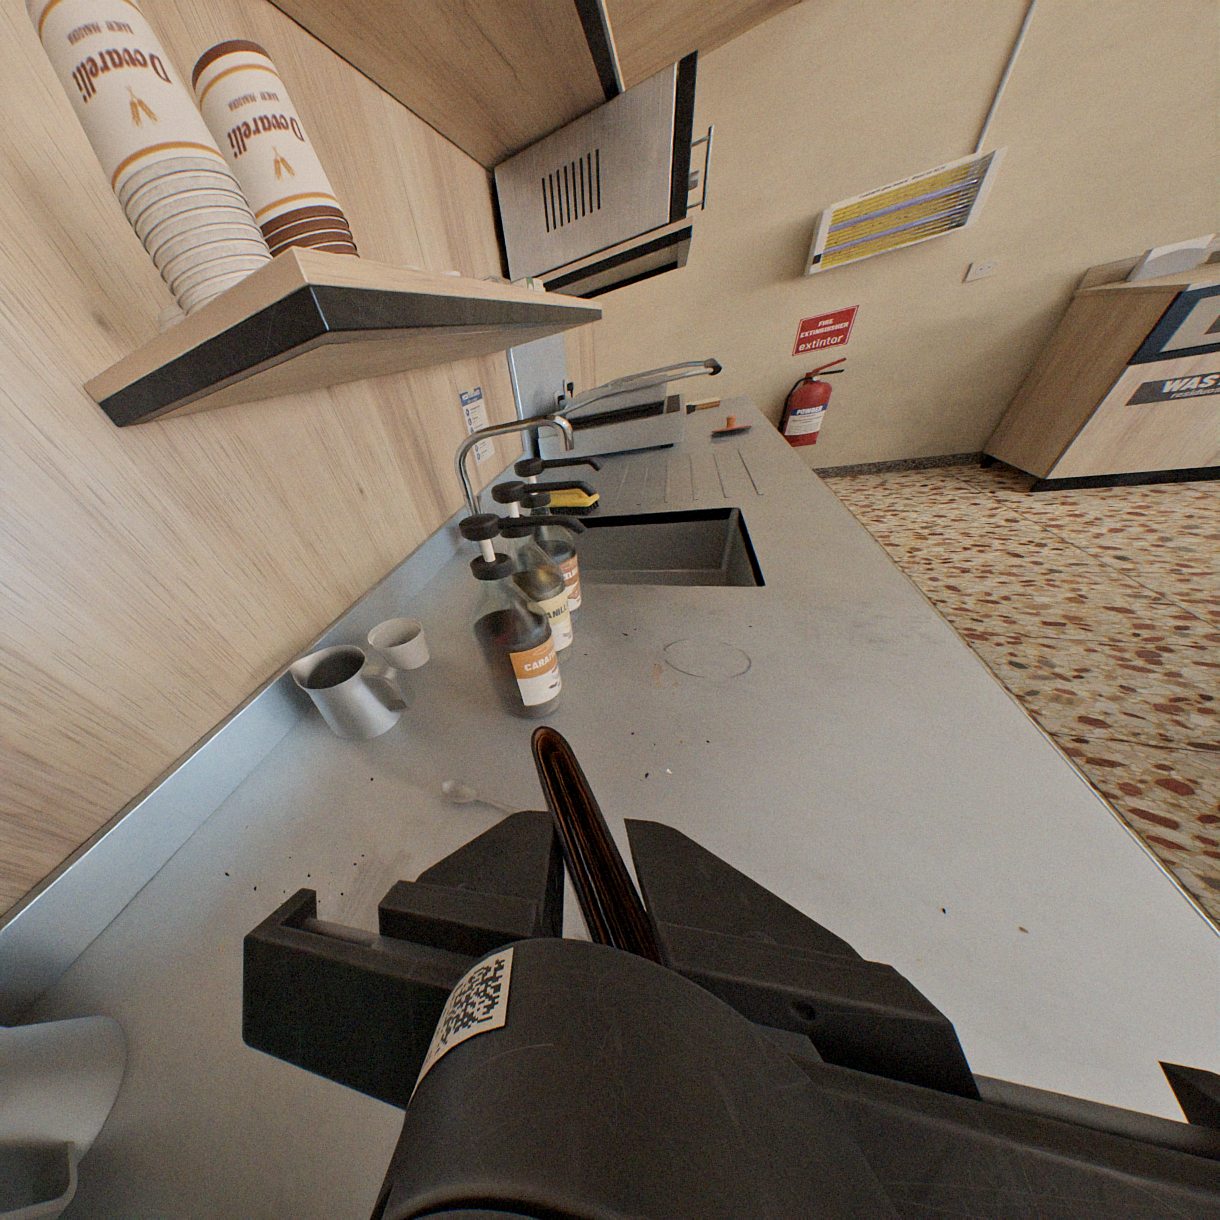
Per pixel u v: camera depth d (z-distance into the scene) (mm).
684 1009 54
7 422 289
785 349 2071
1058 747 909
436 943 84
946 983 207
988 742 298
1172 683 963
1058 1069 179
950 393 1948
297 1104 228
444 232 806
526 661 359
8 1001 296
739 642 448
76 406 322
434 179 763
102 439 339
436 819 357
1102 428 1518
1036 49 1325
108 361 339
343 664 498
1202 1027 179
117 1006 294
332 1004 80
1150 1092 169
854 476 2322
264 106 271
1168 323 1308
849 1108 52
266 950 88
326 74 523
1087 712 956
